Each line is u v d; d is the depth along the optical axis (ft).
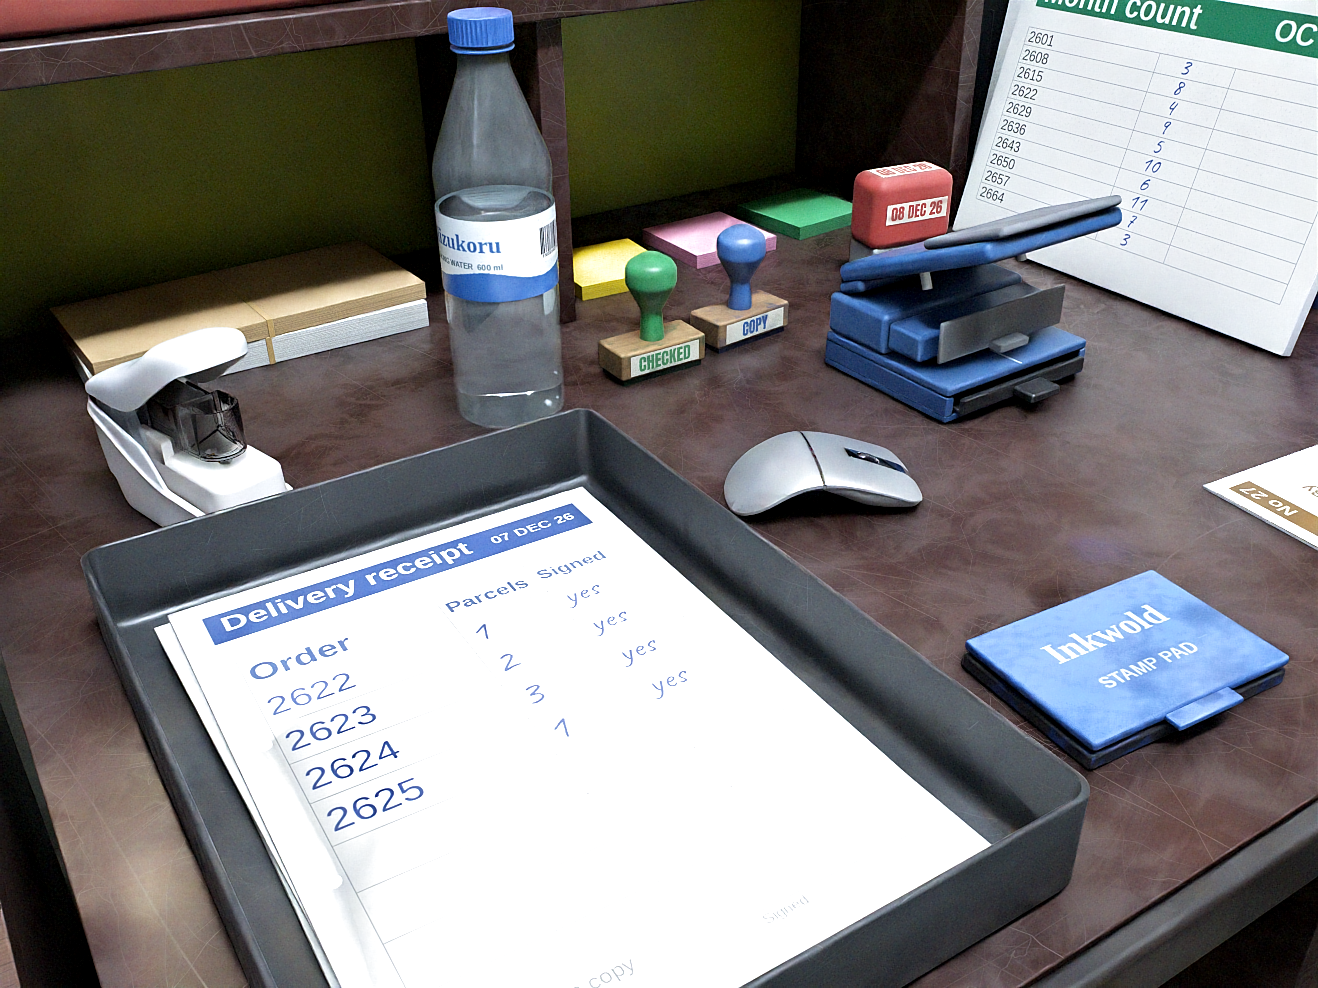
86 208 2.794
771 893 1.367
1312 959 2.132
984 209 3.226
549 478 2.172
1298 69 2.554
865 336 2.489
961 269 2.635
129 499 2.149
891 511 2.120
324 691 1.675
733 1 3.453
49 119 2.678
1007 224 2.203
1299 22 2.548
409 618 1.813
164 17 2.146
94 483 2.247
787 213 3.372
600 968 1.286
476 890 1.377
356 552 2.014
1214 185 2.713
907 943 1.256
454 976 1.280
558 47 2.539
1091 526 2.070
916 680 1.560
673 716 1.620
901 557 2.000
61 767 1.613
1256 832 1.484
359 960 1.299
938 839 1.431
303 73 2.920
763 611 1.832
